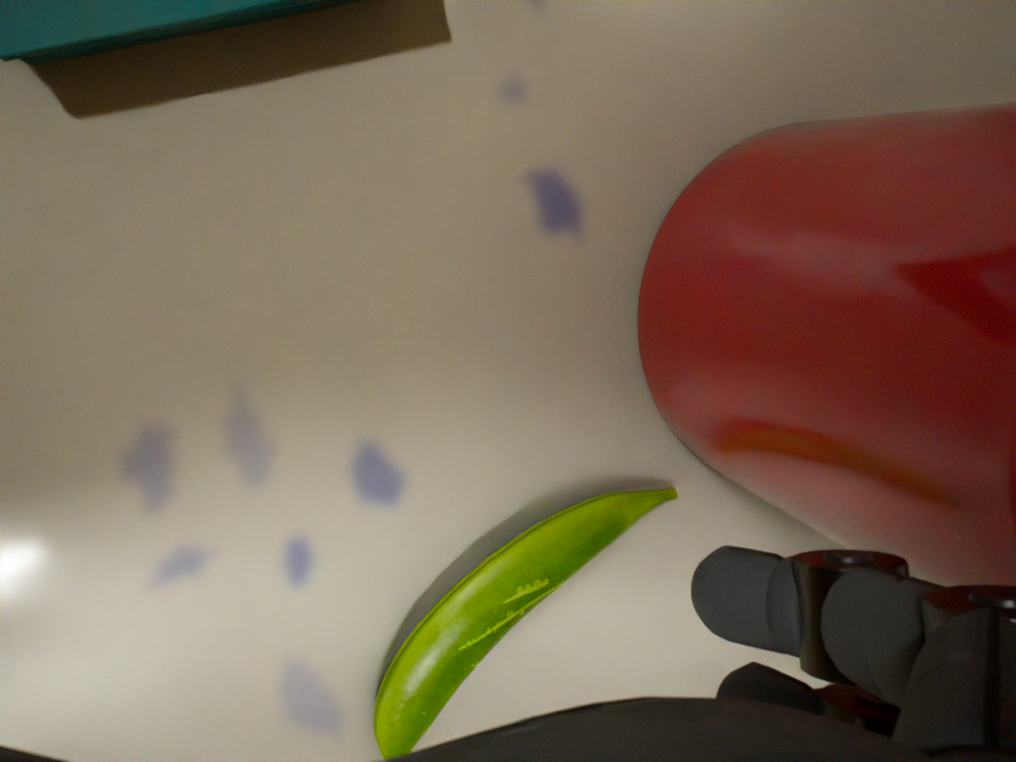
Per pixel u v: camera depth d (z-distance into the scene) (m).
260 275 0.175
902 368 0.119
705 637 0.208
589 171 0.189
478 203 0.184
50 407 0.169
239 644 0.182
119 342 0.170
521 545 0.185
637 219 0.192
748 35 0.194
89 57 0.164
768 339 0.147
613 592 0.201
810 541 0.212
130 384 0.172
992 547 0.108
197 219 0.171
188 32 0.162
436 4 0.177
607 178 0.190
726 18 0.192
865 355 0.125
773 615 0.102
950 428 0.111
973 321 0.109
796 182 0.157
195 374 0.174
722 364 0.161
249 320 0.176
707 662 0.209
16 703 0.173
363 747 0.191
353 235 0.179
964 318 0.111
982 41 0.207
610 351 0.194
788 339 0.142
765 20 0.194
